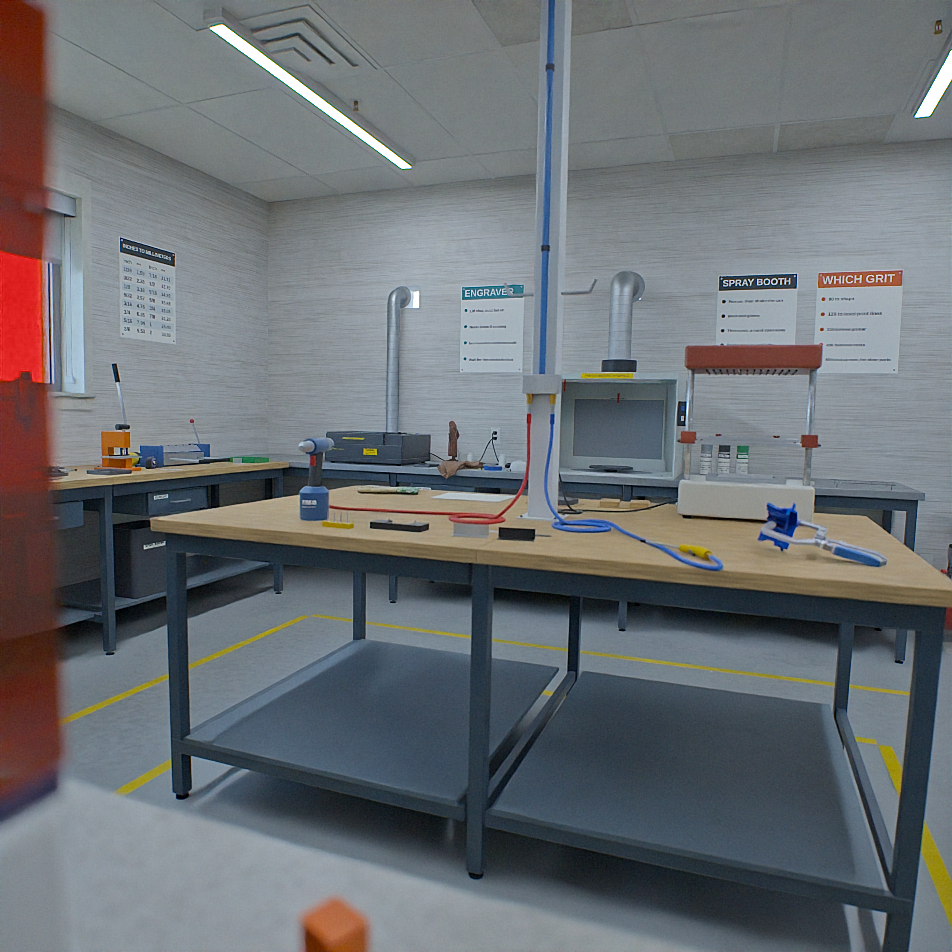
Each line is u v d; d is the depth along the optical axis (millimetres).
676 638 4038
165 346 4694
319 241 5478
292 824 2108
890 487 3810
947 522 4136
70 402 4025
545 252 2201
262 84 3575
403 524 1996
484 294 5037
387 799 1943
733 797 1898
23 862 282
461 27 3014
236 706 2474
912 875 1495
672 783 1971
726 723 2376
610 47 3148
